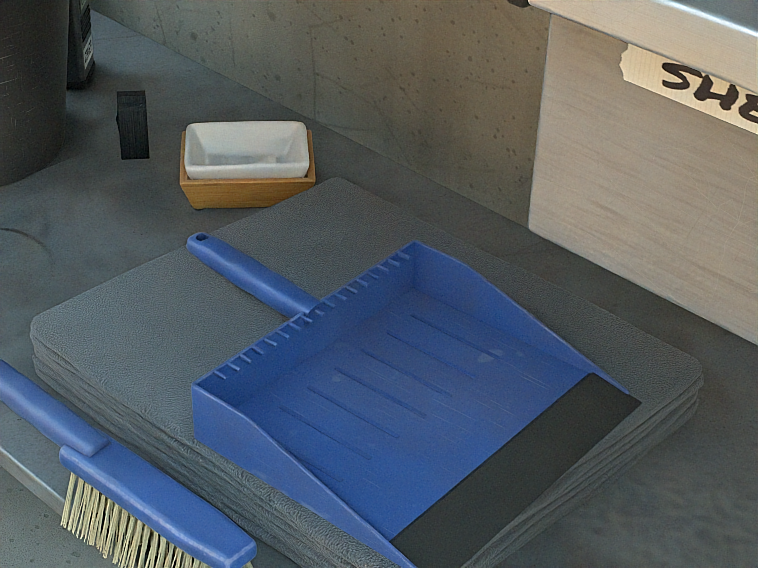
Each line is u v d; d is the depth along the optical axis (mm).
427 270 1150
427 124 1444
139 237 1313
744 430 1118
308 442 1013
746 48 387
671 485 1064
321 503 950
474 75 1372
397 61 1439
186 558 937
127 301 1150
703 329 1225
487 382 1073
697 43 397
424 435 1022
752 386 1163
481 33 1345
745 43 387
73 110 1506
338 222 1257
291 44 1543
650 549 1009
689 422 1124
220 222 1338
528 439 1018
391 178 1414
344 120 1532
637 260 478
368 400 1053
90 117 1495
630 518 1034
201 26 1642
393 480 983
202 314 1138
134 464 971
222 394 1023
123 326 1122
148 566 980
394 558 924
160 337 1112
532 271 1288
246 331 1122
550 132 483
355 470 991
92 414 1099
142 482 957
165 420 1033
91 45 1564
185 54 1685
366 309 1128
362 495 970
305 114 1574
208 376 1001
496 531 951
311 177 1339
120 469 966
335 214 1268
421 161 1472
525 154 1366
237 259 1099
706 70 397
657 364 1104
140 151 1423
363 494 971
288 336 1040
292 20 1526
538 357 1099
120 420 1072
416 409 1044
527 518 996
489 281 1114
